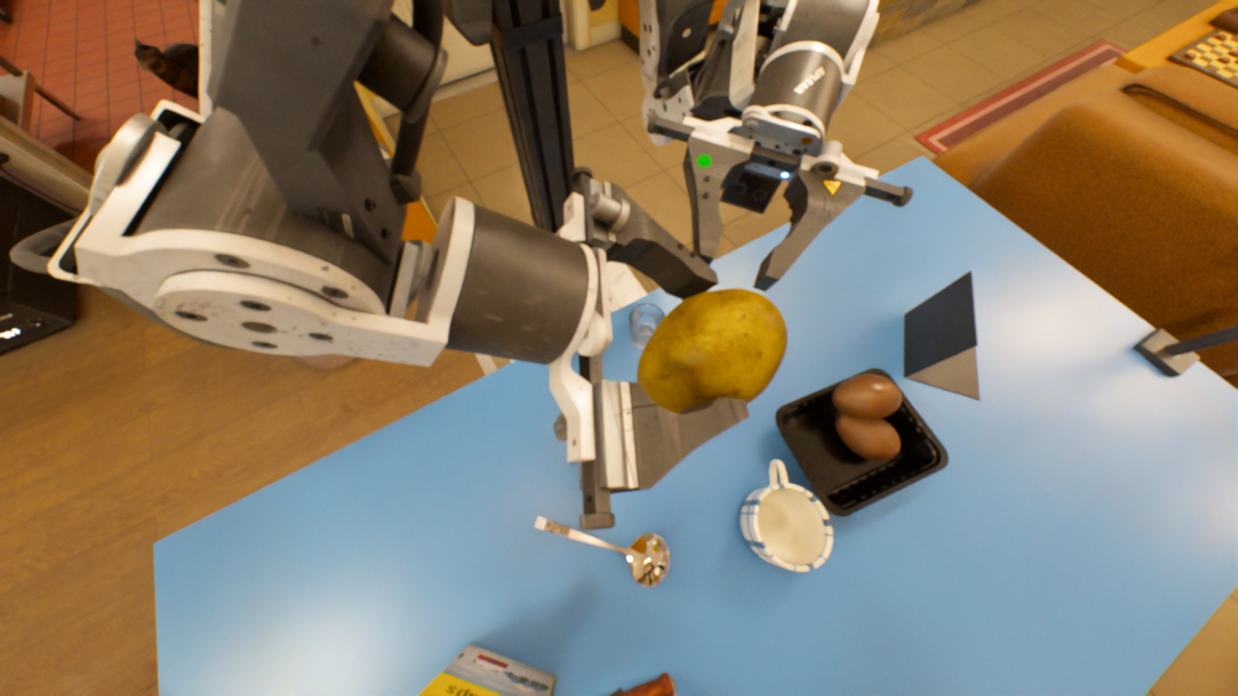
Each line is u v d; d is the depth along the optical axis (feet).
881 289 2.163
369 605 1.510
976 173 3.095
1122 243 2.512
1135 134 2.310
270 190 0.306
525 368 1.952
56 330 4.615
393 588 1.535
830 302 2.125
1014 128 3.305
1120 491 1.696
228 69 0.196
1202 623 1.486
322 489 1.698
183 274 0.288
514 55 1.200
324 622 1.486
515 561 1.577
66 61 7.073
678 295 0.788
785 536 1.594
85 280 0.422
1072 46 7.307
